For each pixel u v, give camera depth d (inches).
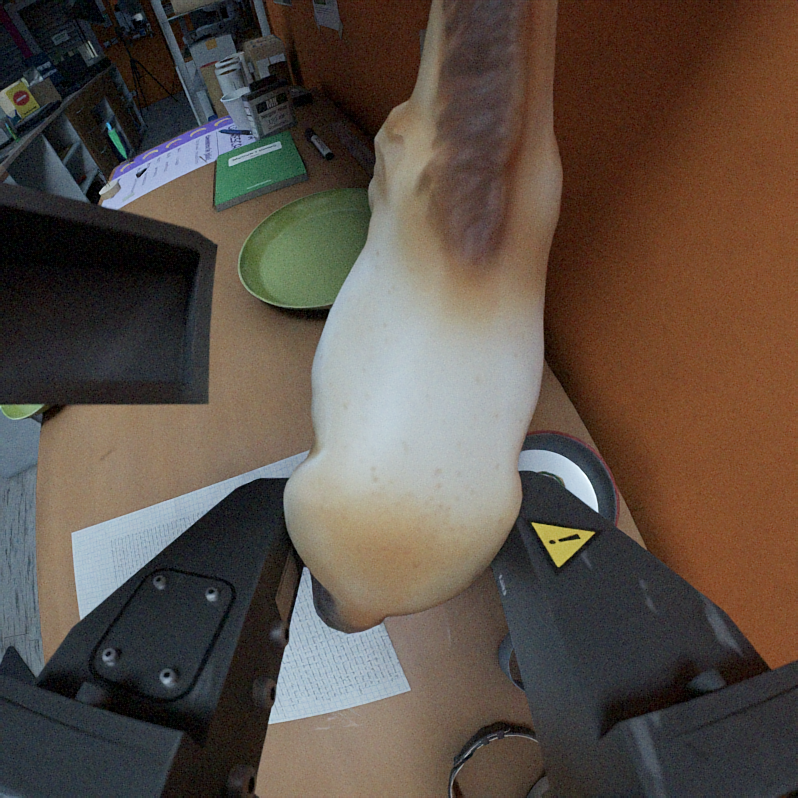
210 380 14.38
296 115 26.70
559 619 2.05
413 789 7.24
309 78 34.83
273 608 2.78
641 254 7.52
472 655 9.17
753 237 4.44
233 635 2.03
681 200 5.66
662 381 8.36
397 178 2.18
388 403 2.58
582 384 12.47
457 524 2.58
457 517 2.57
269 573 2.81
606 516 9.80
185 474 12.62
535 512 3.17
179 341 2.23
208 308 2.08
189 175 23.73
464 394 2.51
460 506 2.57
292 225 17.92
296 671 9.29
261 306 15.87
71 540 11.61
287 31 34.71
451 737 7.98
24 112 59.07
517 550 2.98
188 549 2.80
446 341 2.44
